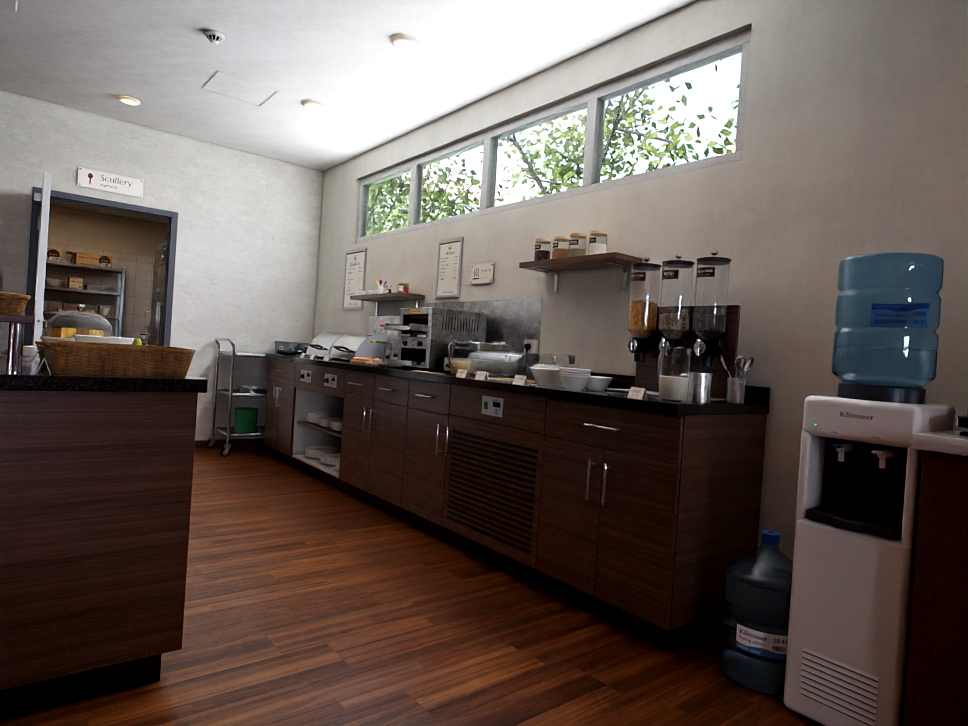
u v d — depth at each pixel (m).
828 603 1.791
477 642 2.199
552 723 1.742
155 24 3.474
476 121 4.235
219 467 4.834
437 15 3.185
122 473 1.720
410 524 3.618
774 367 2.538
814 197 2.445
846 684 1.744
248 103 4.553
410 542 3.282
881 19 2.286
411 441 3.527
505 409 2.896
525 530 2.748
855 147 2.336
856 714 1.721
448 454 3.206
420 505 3.422
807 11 2.501
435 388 3.361
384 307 5.118
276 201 5.937
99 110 4.908
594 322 3.313
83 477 1.662
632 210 3.149
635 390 2.317
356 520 3.626
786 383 2.496
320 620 2.290
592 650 2.196
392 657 2.052
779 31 2.589
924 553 1.581
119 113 4.946
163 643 1.806
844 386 1.856
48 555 1.622
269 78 4.092
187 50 3.766
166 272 5.400
